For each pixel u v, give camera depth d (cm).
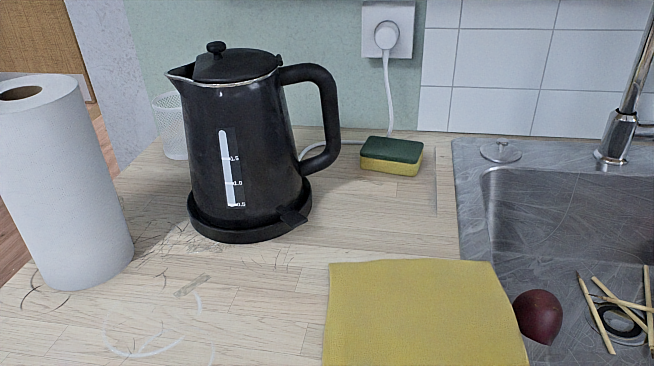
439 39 77.9
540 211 78.3
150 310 53.0
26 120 44.6
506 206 79.0
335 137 64.5
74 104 48.3
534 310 64.0
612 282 76.9
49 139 46.6
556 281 77.5
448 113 84.7
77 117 48.8
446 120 85.5
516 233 81.2
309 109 89.7
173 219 67.4
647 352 65.5
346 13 78.7
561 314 65.1
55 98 46.2
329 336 48.5
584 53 75.0
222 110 54.3
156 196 72.5
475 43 77.2
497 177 76.5
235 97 53.8
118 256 57.7
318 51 83.1
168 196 72.4
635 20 71.2
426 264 57.1
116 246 57.1
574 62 76.0
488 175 75.6
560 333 68.8
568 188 75.5
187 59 88.5
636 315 70.9
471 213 65.5
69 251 53.0
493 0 73.2
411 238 61.9
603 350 66.1
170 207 69.9
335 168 77.6
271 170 59.5
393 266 57.0
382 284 54.7
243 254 60.4
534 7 72.7
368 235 62.7
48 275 55.1
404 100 85.2
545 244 81.2
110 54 90.9
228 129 55.3
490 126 84.6
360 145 83.9
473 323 49.1
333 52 82.7
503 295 52.3
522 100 81.0
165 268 58.8
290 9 80.0
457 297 52.3
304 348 47.9
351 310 51.6
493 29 75.5
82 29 89.1
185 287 55.8
